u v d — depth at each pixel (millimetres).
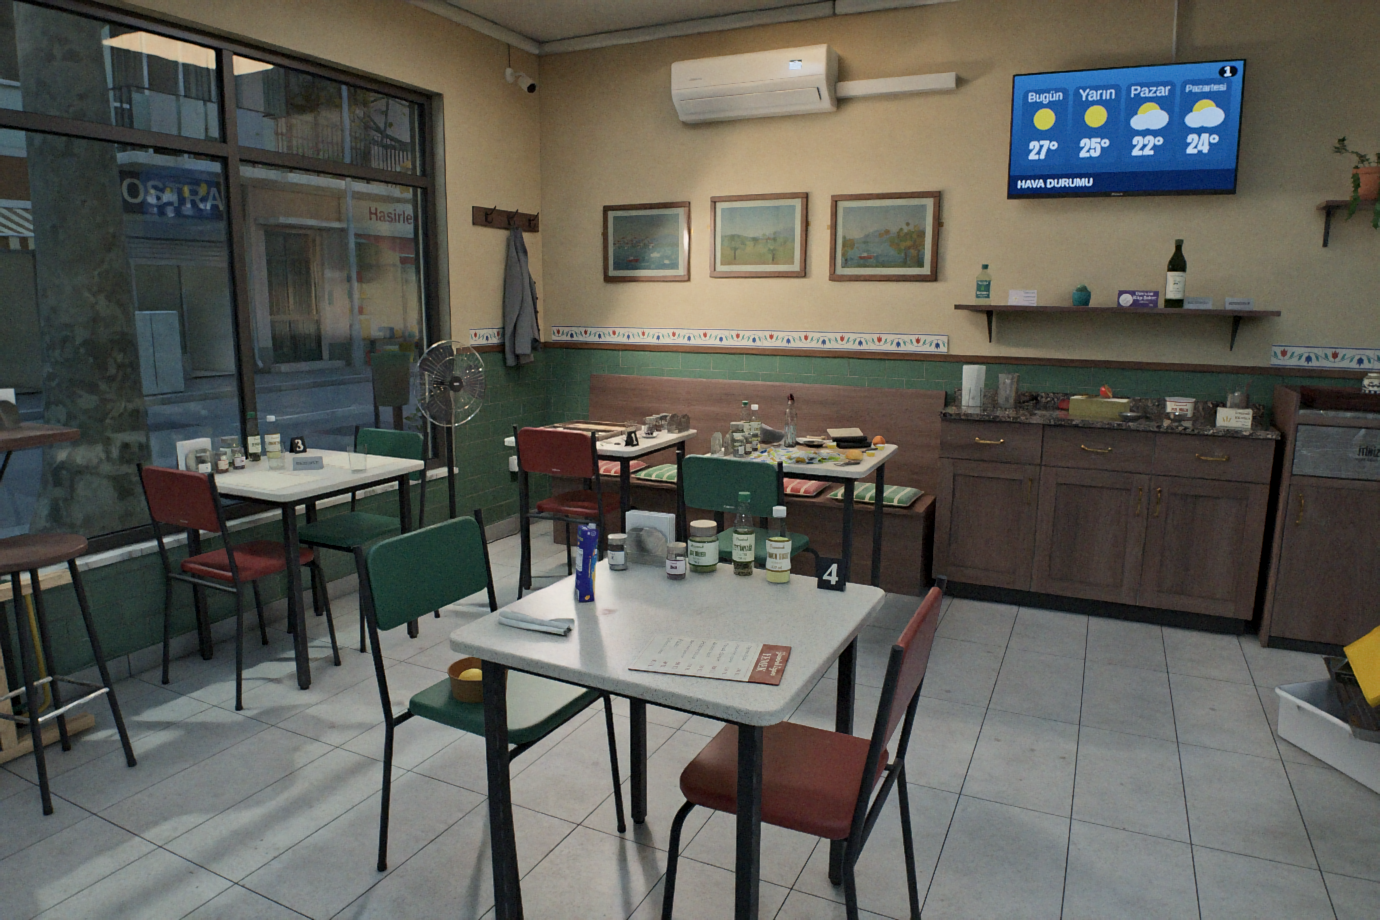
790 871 2125
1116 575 3774
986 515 3979
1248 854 2157
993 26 4020
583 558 1861
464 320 4720
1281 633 3463
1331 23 3448
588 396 5329
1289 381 3736
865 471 3377
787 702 1419
